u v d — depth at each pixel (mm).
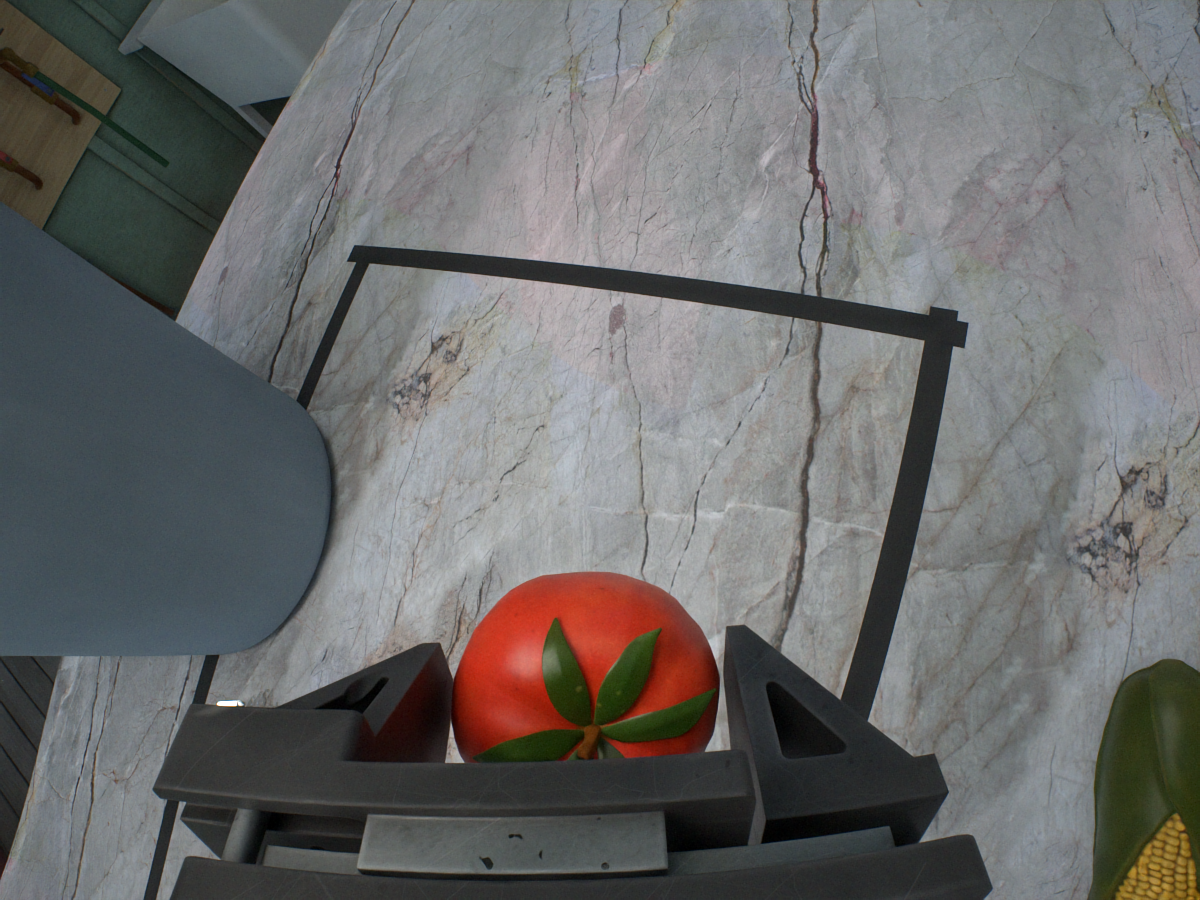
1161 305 350
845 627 375
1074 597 330
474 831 81
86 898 534
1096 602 325
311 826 89
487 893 71
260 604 476
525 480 482
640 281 495
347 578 515
